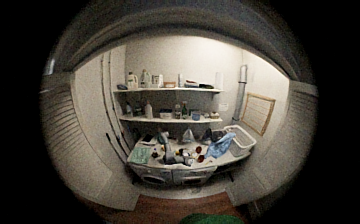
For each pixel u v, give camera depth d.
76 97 0.224
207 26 0.145
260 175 0.315
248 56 0.788
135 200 0.510
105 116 0.688
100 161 0.351
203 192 0.807
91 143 0.319
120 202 0.264
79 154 0.178
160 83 0.902
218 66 1.010
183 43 0.908
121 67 0.923
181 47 0.930
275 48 0.088
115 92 0.829
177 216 0.361
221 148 0.858
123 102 1.081
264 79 0.596
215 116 0.993
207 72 1.045
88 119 0.430
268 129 0.532
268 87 0.550
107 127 0.704
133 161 0.724
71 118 0.181
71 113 0.184
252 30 0.089
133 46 0.890
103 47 0.153
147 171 0.752
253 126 0.816
